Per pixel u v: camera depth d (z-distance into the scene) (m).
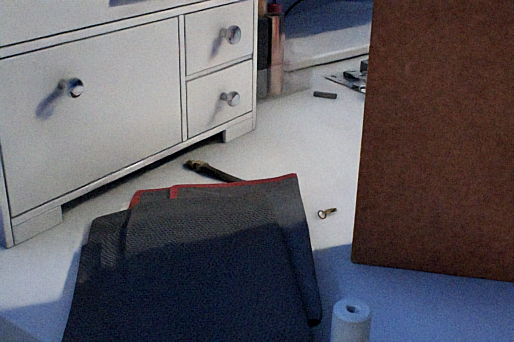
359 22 0.869
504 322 0.324
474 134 0.327
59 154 0.394
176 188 0.437
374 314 0.329
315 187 0.457
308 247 0.349
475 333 0.317
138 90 0.433
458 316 0.328
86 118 0.404
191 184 0.441
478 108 0.322
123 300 0.305
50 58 0.371
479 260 0.354
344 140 0.535
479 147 0.329
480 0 0.302
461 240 0.351
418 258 0.361
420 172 0.341
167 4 0.434
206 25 0.471
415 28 0.313
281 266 0.318
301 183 0.463
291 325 0.277
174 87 0.461
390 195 0.349
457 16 0.307
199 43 0.470
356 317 0.271
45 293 0.343
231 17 0.491
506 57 0.309
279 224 0.374
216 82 0.497
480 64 0.313
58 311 0.330
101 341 0.281
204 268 0.329
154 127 0.455
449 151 0.333
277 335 0.274
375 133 0.338
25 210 0.384
